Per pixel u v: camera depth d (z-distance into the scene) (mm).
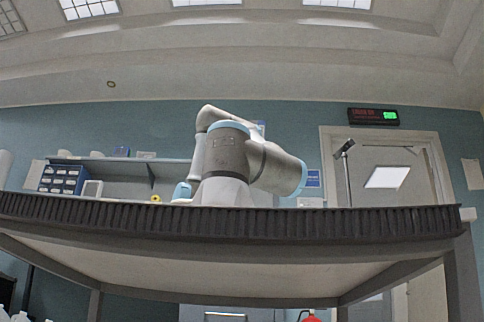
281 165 646
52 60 2730
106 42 2592
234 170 574
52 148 2686
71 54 2700
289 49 2559
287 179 653
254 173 623
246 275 778
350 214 414
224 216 423
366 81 2569
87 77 2690
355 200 4727
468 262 388
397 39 2380
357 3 2346
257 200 2297
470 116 2639
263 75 2609
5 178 2357
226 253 436
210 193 537
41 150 2683
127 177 2447
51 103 2985
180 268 756
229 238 407
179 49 2631
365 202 4782
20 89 2818
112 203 443
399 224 396
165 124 2745
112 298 1986
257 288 975
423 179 2608
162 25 2453
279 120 2703
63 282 2039
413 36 2324
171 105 2854
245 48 2588
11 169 2590
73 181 2182
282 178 648
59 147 2687
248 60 2509
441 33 2237
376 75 2497
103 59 2647
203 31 2491
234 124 625
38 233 463
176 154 2579
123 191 2384
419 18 2366
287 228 411
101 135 2726
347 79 2572
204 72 2614
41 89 2826
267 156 634
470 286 368
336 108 2743
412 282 2702
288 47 2573
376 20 2387
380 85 2591
